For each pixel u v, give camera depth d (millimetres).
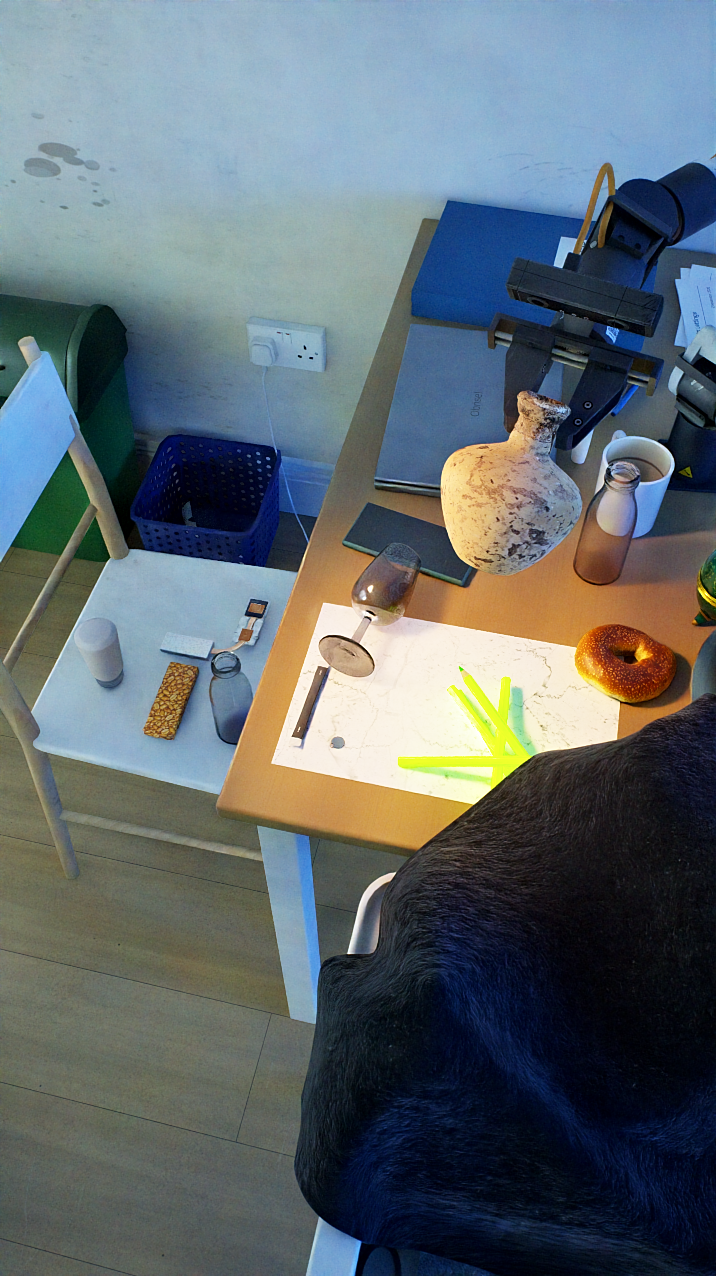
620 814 868
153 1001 1627
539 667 1117
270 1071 1563
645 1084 793
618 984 839
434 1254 856
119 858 1777
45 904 1726
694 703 908
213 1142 1502
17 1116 1524
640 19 1388
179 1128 1514
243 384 2050
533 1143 765
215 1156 1491
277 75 1556
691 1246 757
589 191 1587
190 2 1502
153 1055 1577
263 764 1043
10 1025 1604
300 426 2103
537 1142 764
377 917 932
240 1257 1414
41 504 2069
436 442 1304
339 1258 766
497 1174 774
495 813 956
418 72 1507
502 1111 768
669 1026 809
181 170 1715
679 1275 775
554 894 874
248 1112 1527
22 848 1788
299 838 1114
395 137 1590
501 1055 780
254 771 1038
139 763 1374
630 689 1071
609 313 811
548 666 1118
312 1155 781
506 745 1056
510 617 1160
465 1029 773
